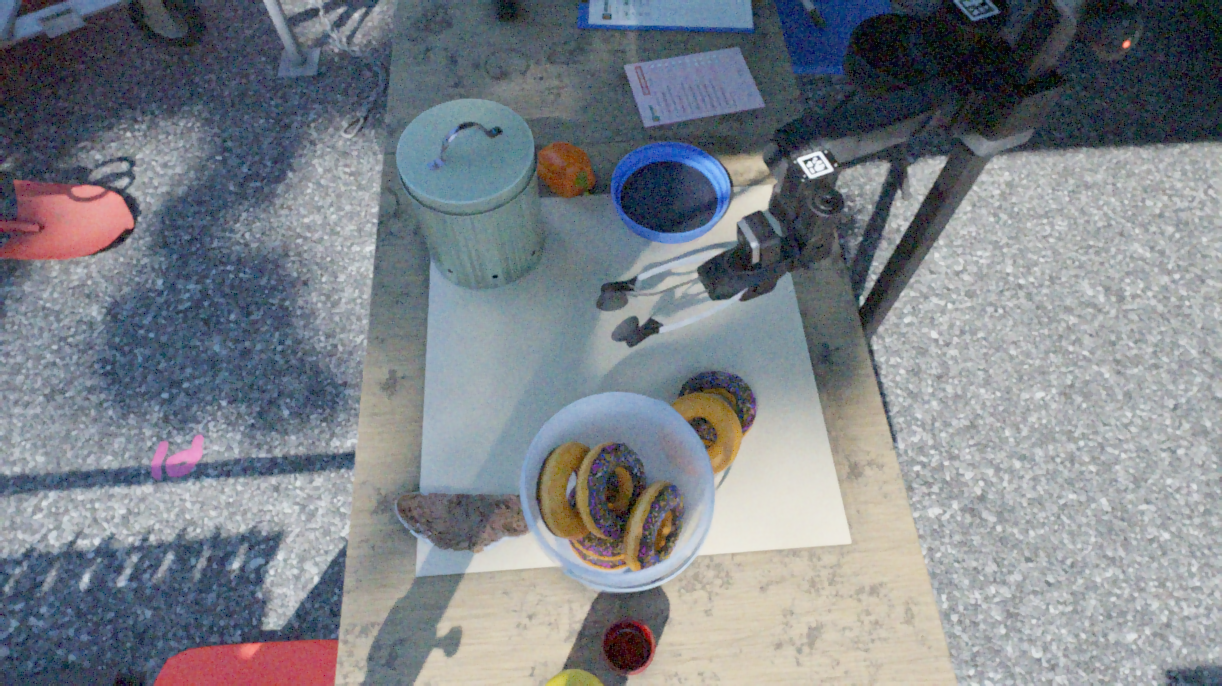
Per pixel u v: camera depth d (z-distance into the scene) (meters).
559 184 1.122
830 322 1.064
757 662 0.851
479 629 0.865
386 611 0.874
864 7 1.853
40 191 2.059
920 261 1.207
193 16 2.249
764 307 1.071
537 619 0.871
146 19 2.251
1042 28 0.816
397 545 0.910
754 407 0.965
